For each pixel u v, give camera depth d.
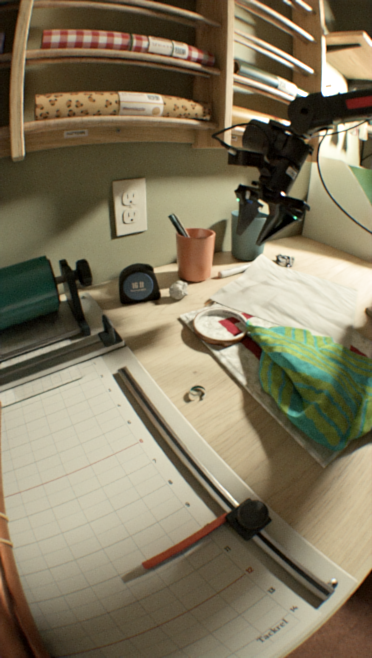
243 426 0.257
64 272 0.343
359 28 0.585
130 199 0.485
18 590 0.068
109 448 0.212
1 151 0.292
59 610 0.073
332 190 0.739
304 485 0.193
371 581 0.437
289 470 0.209
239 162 0.350
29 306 0.310
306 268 0.631
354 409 0.230
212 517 0.161
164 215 0.556
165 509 0.166
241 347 0.363
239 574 0.117
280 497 0.185
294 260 0.642
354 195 0.683
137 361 0.318
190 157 0.524
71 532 0.136
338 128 0.792
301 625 0.070
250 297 0.483
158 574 0.117
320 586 0.095
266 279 0.561
